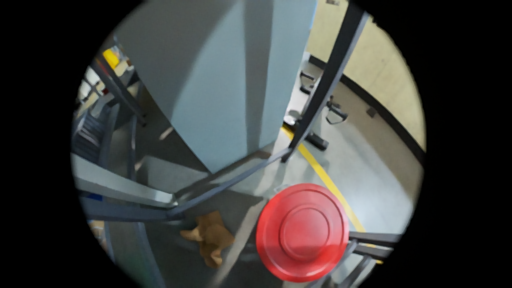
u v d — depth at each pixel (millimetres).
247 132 492
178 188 584
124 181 270
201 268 385
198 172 634
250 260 415
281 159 671
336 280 319
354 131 779
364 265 238
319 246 220
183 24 126
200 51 179
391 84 637
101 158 341
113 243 369
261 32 199
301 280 176
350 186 569
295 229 248
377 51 604
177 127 286
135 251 377
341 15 664
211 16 136
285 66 311
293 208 274
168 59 158
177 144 726
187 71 196
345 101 972
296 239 235
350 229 447
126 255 353
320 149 700
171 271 358
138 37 103
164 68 166
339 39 155
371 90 849
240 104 350
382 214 452
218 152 491
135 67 132
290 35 229
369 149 693
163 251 406
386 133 779
